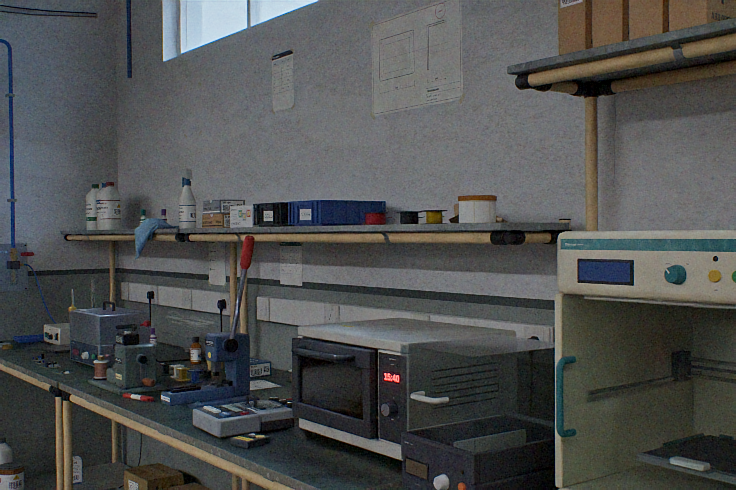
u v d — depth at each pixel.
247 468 1.930
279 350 3.272
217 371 2.561
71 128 4.372
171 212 4.007
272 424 2.193
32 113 4.256
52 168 4.317
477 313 2.427
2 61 4.169
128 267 4.427
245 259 2.548
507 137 2.324
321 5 3.009
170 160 4.005
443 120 2.524
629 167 2.020
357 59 2.849
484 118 2.391
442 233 2.106
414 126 2.627
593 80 1.991
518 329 2.259
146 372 2.779
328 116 2.987
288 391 2.755
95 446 4.463
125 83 4.414
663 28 1.626
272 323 3.308
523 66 1.861
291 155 3.180
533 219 2.257
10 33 4.190
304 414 2.110
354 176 2.874
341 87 2.923
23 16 4.226
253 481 1.925
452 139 2.495
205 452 2.118
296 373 2.135
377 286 2.787
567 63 1.785
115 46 4.504
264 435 2.086
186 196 3.377
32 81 4.255
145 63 4.211
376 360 2.291
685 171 1.905
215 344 2.533
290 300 3.139
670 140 1.933
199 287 3.793
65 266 4.361
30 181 4.254
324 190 3.015
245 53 3.435
